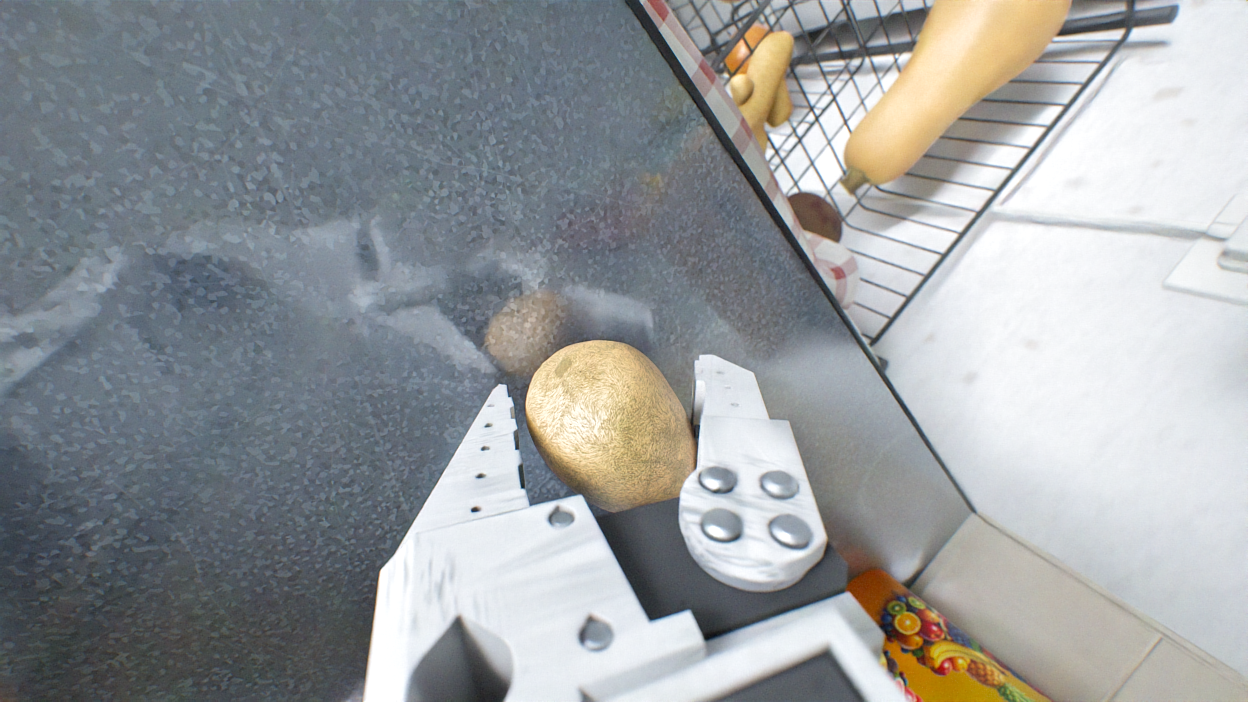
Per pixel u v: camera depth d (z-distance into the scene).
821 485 0.245
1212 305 0.340
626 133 0.131
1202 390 0.322
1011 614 0.319
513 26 0.110
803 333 0.195
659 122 0.134
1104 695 0.278
